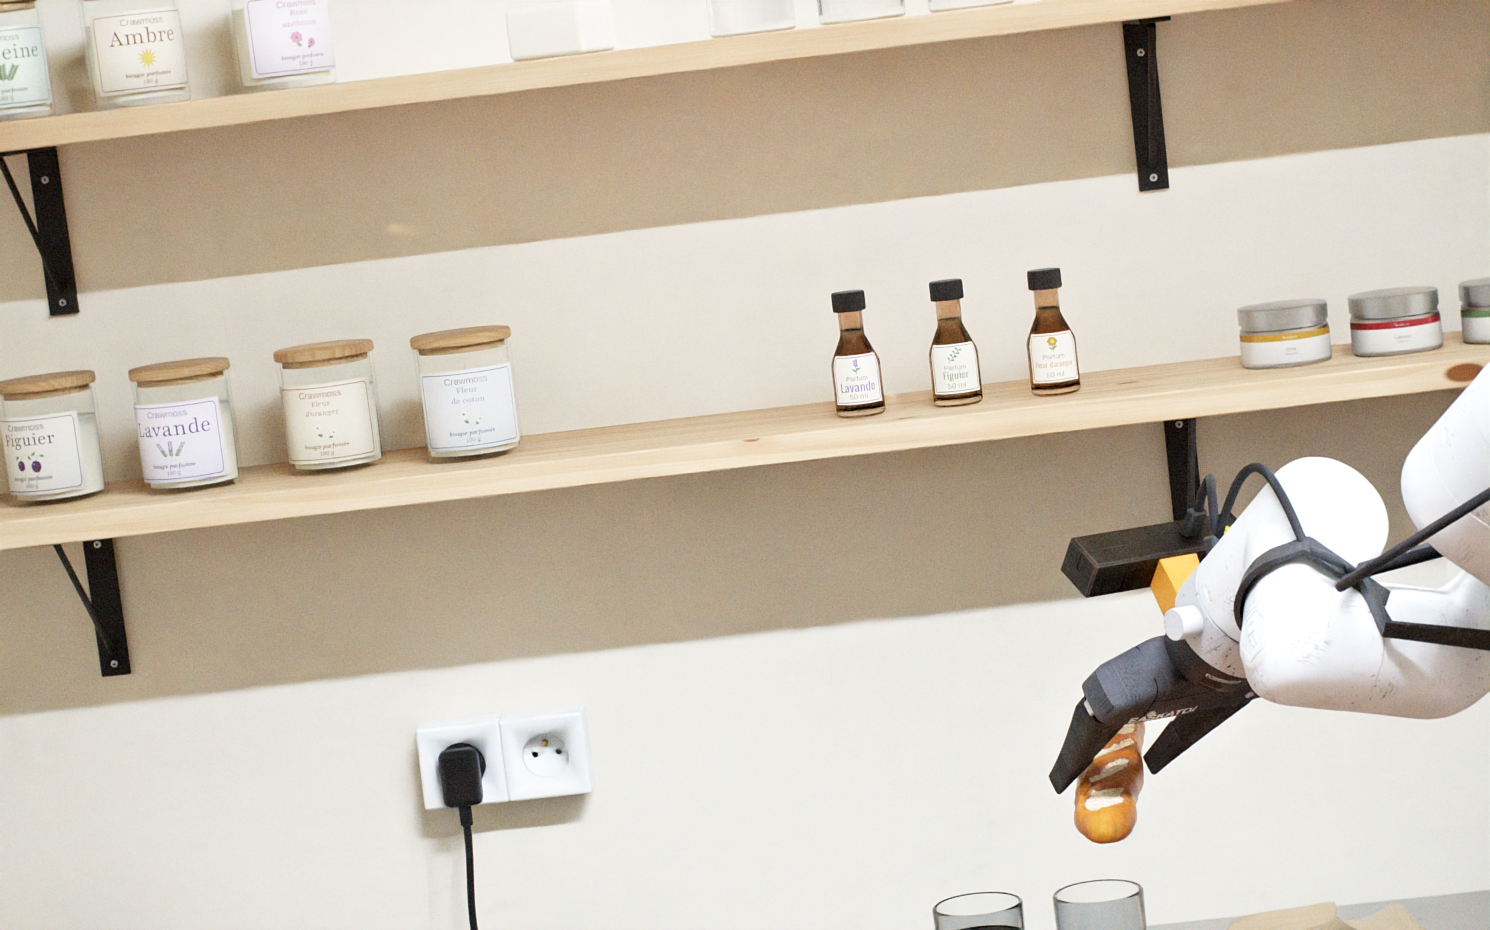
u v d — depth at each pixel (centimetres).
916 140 277.6
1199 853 284.4
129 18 262.7
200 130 279.4
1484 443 177.3
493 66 258.1
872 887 285.7
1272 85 276.1
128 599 284.6
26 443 269.4
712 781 285.0
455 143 278.9
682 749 284.7
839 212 278.6
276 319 281.2
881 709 283.7
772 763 284.6
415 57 278.1
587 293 280.1
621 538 282.6
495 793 282.0
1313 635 190.6
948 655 282.9
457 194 279.4
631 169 278.7
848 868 285.5
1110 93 276.6
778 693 283.8
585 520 282.5
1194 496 275.4
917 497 281.3
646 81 277.7
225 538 283.7
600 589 283.2
